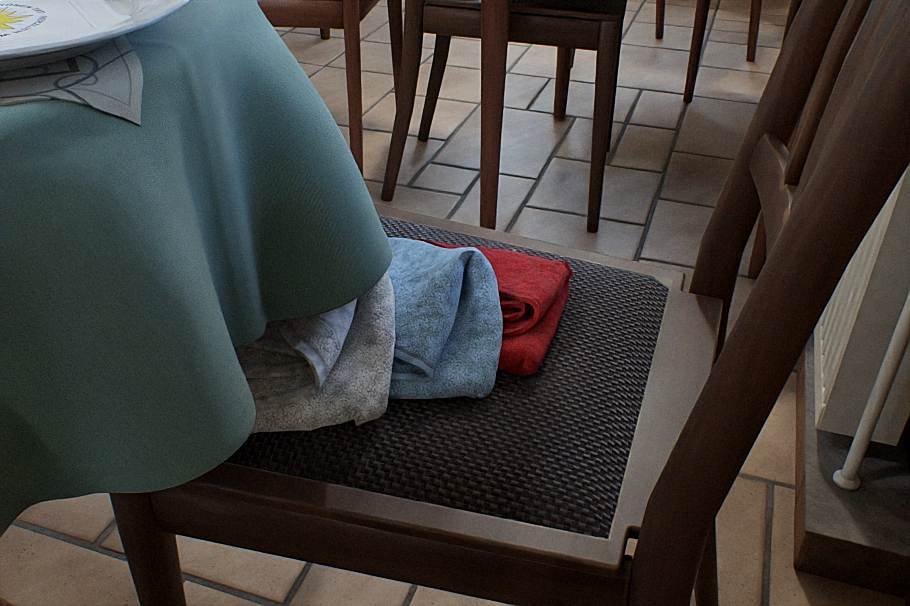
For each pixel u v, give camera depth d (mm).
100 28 446
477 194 1952
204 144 487
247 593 1054
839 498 1090
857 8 539
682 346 724
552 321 696
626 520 565
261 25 554
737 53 2816
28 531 1129
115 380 419
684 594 534
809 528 1049
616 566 534
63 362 412
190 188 482
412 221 902
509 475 581
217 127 495
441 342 633
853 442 1078
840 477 1108
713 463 462
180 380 431
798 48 659
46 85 402
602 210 1893
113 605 1035
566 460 593
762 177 673
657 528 506
